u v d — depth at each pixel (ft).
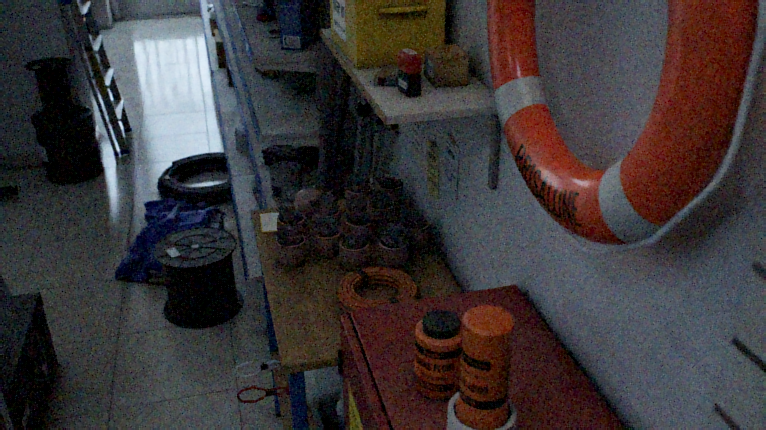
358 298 5.698
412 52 4.779
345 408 4.890
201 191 13.105
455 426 3.347
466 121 5.528
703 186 2.532
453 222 6.145
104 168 14.691
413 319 4.522
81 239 12.126
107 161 15.005
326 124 8.114
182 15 26.861
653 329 3.402
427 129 6.547
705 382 3.069
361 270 6.047
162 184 13.466
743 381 2.689
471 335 3.121
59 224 12.599
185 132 16.420
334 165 8.396
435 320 3.782
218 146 15.669
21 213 12.980
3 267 11.364
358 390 4.241
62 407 8.573
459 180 5.858
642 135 2.644
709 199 2.899
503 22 3.739
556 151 3.475
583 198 3.098
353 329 4.471
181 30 24.924
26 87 14.120
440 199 6.425
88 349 9.535
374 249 6.580
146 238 11.746
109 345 9.605
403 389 3.956
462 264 6.048
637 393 3.610
